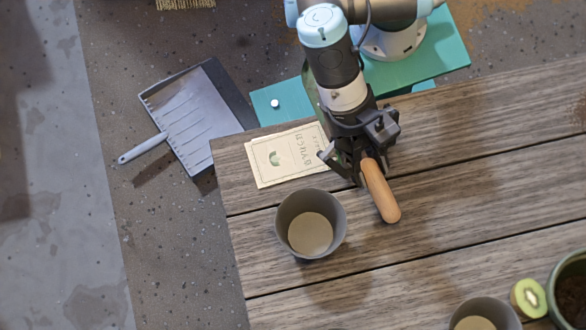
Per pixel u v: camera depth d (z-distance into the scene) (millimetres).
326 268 1481
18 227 2322
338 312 1463
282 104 2376
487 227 1494
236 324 2255
